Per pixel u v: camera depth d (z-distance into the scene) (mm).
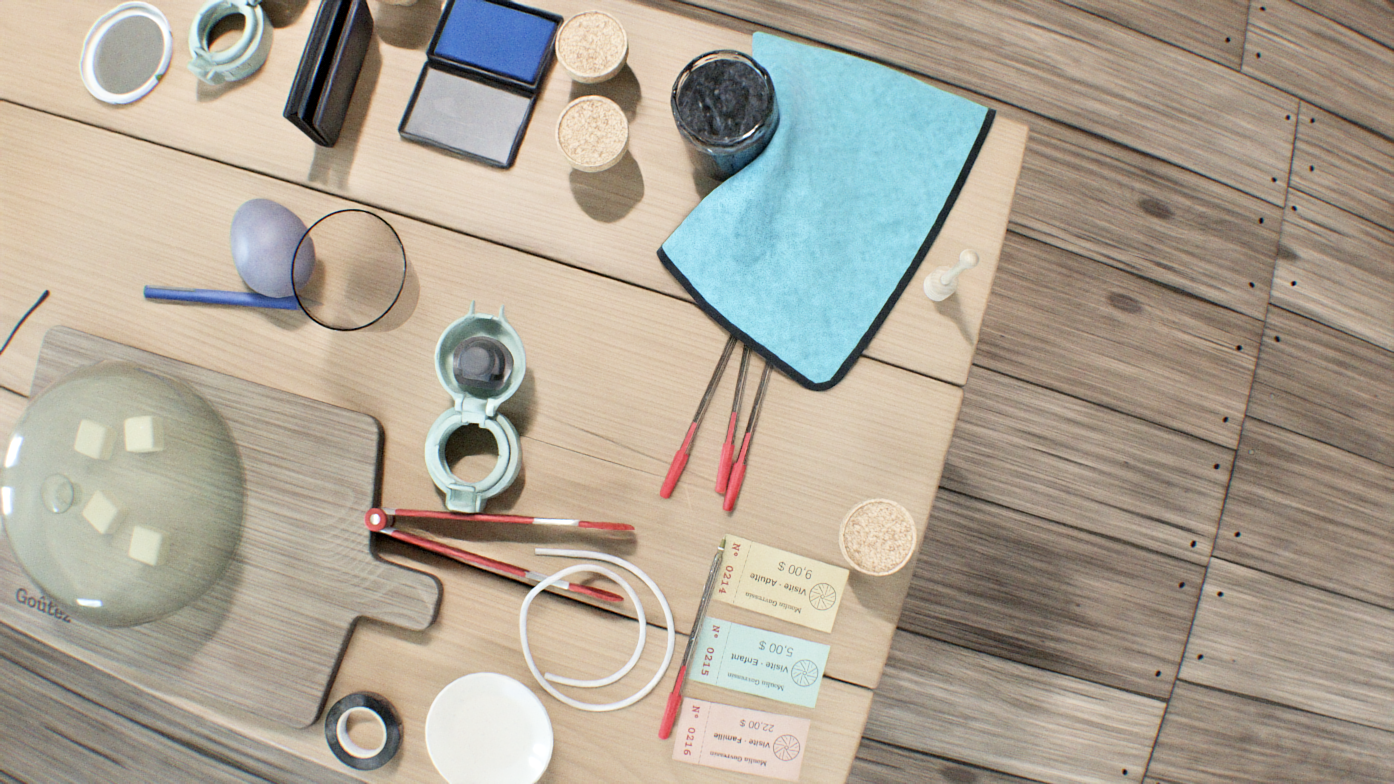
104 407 796
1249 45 1803
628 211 831
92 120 841
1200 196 1775
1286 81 1797
